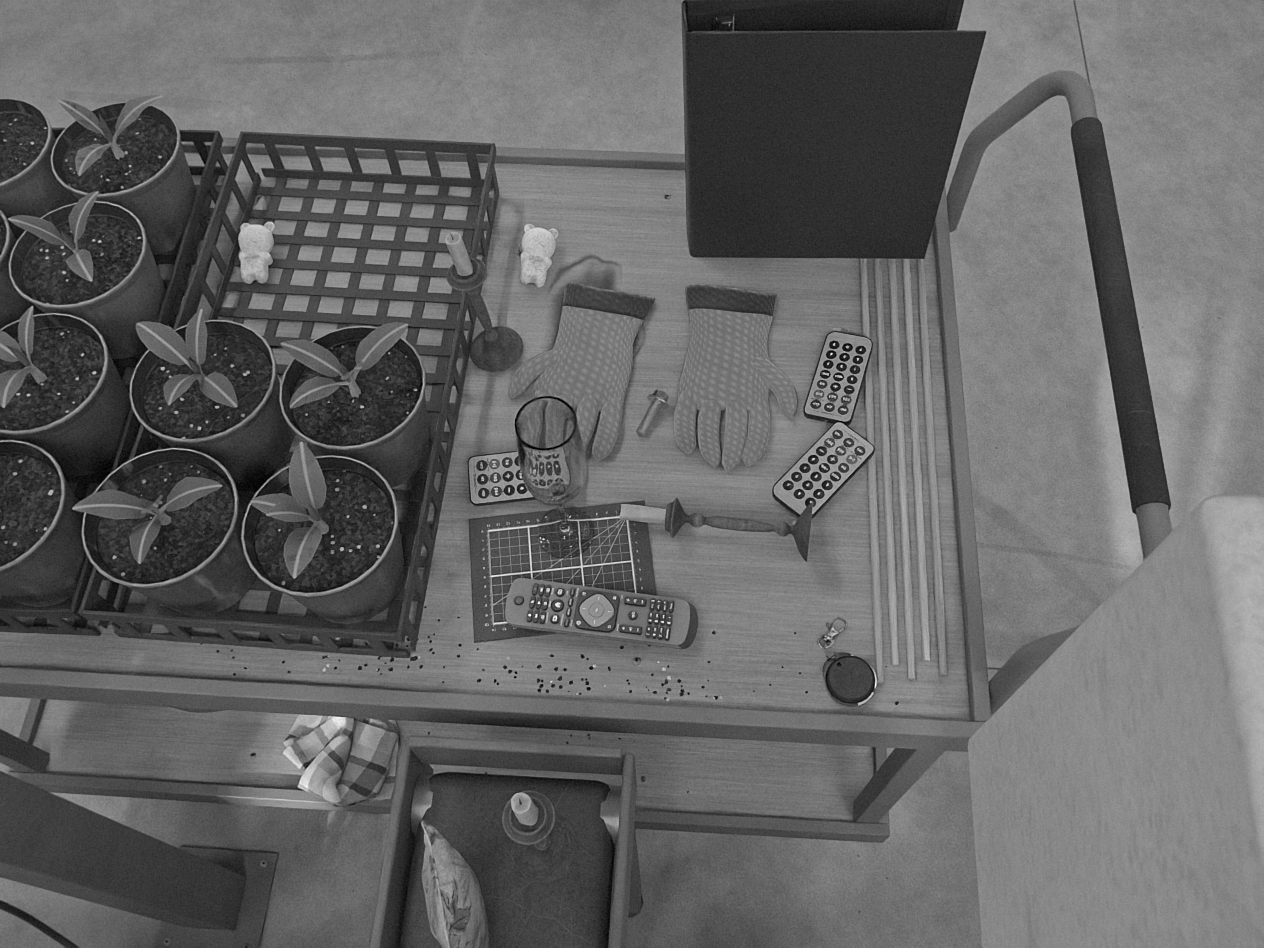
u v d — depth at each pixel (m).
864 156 1.110
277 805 1.499
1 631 1.056
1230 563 0.347
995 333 2.183
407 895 0.960
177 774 1.492
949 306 1.215
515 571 1.082
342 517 0.991
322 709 1.037
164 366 1.070
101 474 1.134
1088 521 1.990
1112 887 0.415
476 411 1.170
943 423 1.159
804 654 1.043
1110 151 2.406
